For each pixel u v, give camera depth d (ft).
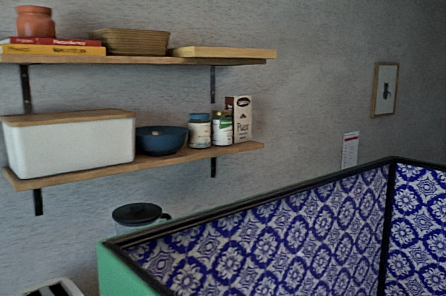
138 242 2.224
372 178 4.045
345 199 3.761
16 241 3.462
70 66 3.500
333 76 5.970
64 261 3.772
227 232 2.775
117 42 3.144
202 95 4.474
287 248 3.277
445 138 9.067
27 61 2.689
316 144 5.989
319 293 3.735
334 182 3.583
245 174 5.129
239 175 5.063
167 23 4.038
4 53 2.654
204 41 4.366
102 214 3.940
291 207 3.219
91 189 3.821
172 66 4.161
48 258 3.668
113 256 1.964
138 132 3.972
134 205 3.619
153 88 4.062
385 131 7.256
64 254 3.760
